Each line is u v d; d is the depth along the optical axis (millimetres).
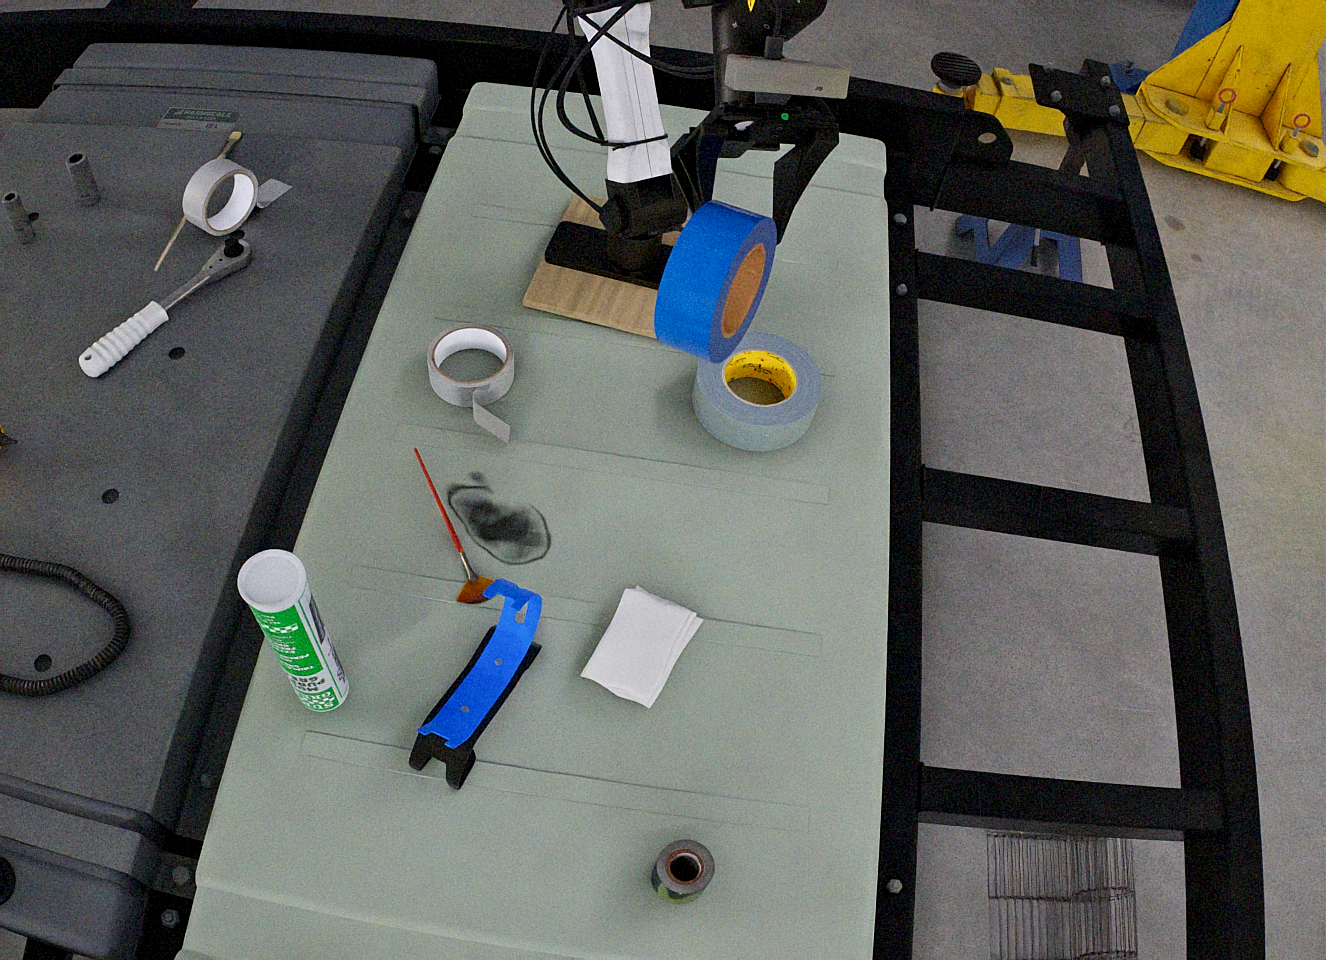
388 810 924
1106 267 2258
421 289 1263
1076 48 2777
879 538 1131
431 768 949
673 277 842
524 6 2580
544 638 1032
